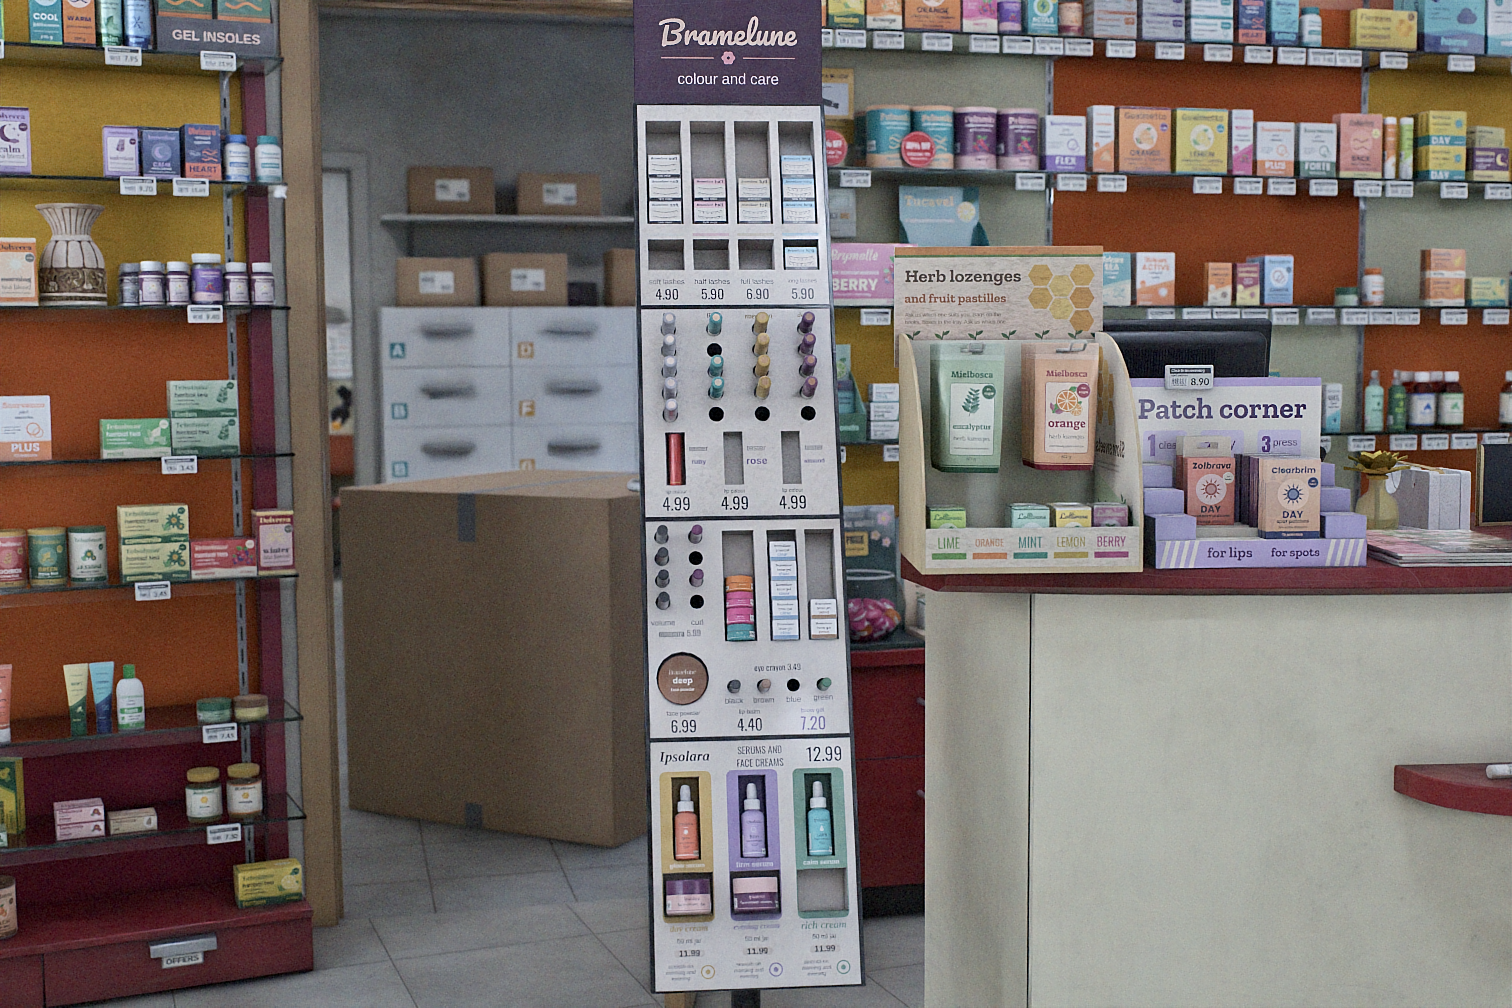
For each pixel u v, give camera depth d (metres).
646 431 2.406
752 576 2.397
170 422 3.509
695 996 3.464
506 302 7.005
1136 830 2.349
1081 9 3.928
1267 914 2.343
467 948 3.794
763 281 2.470
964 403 2.283
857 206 4.071
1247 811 2.333
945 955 2.734
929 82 4.087
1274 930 2.345
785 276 2.474
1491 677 2.316
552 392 6.981
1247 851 2.337
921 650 3.875
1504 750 2.326
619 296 7.113
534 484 4.962
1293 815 2.330
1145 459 2.447
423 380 6.860
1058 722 2.351
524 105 7.403
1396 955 2.345
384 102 7.268
